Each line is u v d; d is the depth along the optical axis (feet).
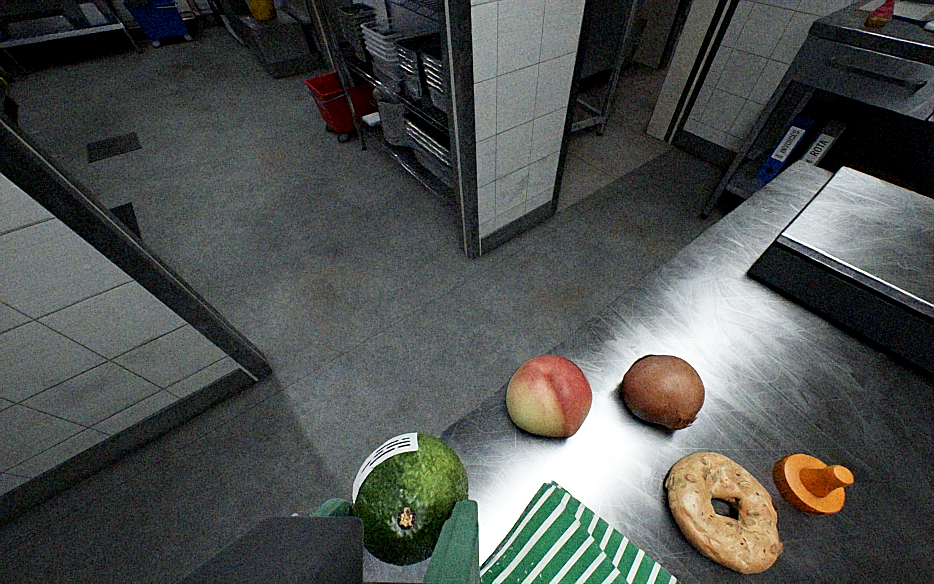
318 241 6.055
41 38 10.192
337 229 6.247
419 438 0.707
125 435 3.739
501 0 3.379
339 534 0.306
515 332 4.925
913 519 1.039
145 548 3.394
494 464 1.129
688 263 1.681
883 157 5.558
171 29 11.795
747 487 1.011
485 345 4.795
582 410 1.033
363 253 5.878
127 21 11.903
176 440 4.014
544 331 4.937
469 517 0.540
